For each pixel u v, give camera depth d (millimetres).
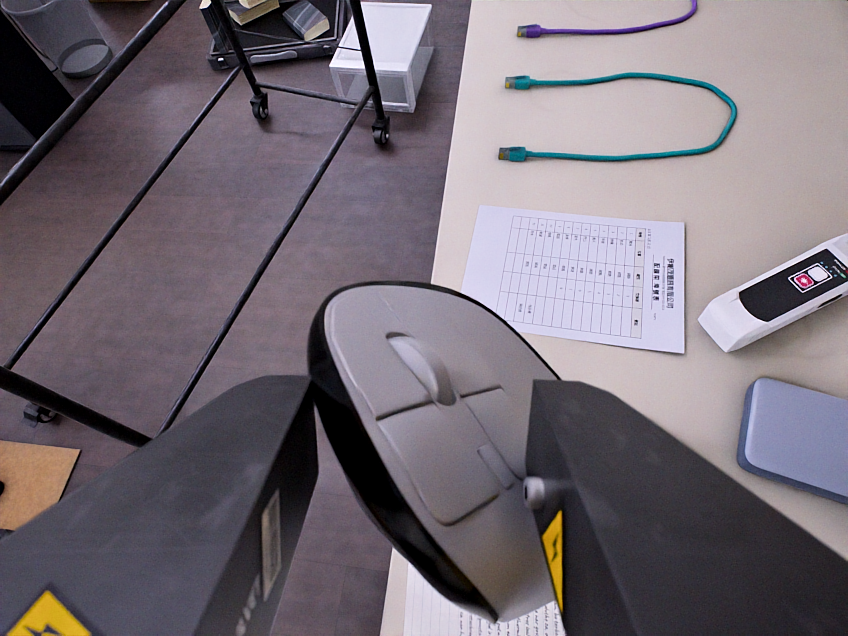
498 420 122
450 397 117
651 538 69
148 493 76
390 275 1539
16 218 1822
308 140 1838
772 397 428
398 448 96
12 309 1639
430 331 132
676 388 463
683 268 512
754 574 64
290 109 1923
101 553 65
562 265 533
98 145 1950
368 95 1592
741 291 469
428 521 91
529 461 114
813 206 533
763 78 621
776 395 429
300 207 1417
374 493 94
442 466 99
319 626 1140
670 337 482
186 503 74
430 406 110
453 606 405
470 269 544
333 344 110
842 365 456
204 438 89
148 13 2320
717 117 602
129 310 1586
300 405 101
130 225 1747
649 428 94
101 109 2046
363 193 1697
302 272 1580
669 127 603
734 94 615
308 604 1162
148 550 66
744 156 572
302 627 1143
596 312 505
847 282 462
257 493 76
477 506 99
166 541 67
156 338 1529
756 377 460
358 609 1147
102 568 63
